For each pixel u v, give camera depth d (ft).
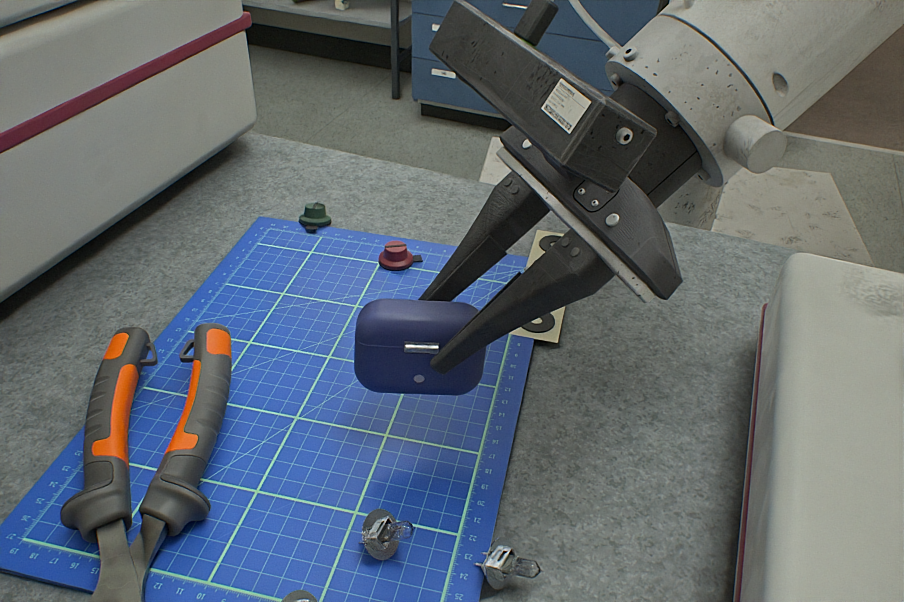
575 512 1.173
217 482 1.184
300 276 1.629
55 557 1.070
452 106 8.976
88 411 1.196
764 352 1.304
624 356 1.471
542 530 1.145
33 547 1.081
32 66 1.380
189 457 1.133
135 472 1.194
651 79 0.979
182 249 1.718
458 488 1.189
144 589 1.035
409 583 1.055
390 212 1.876
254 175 2.006
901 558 0.846
